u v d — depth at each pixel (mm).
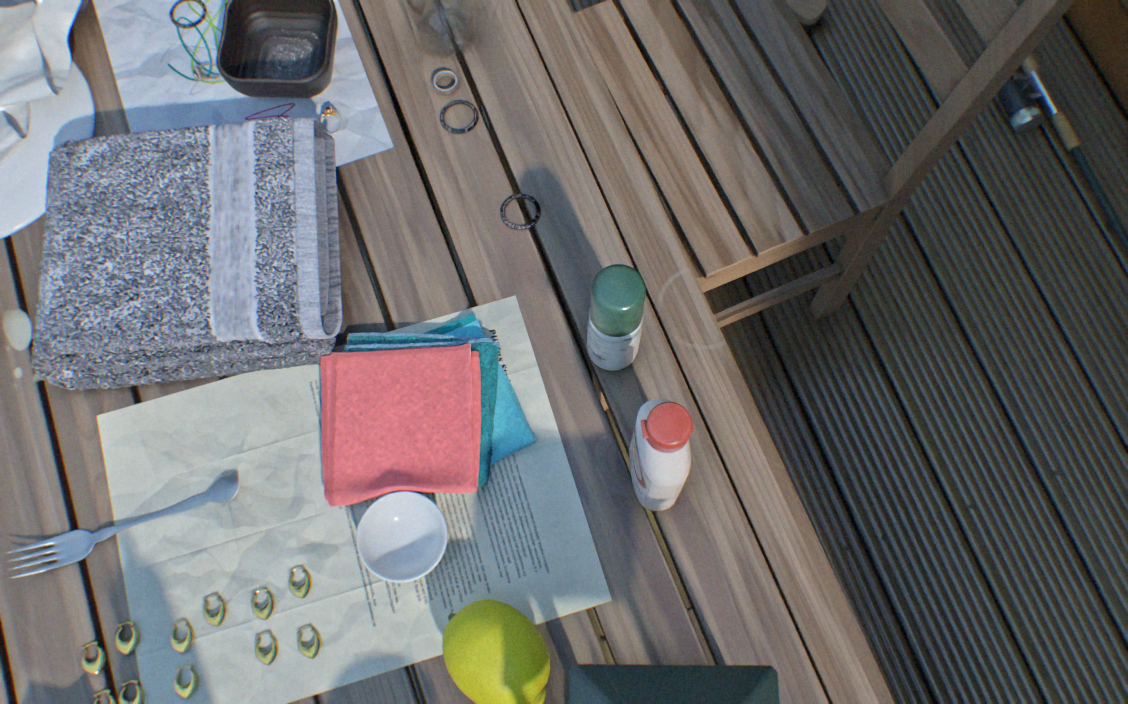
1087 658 1583
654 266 1007
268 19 1086
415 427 933
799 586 907
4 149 1024
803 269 1797
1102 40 1888
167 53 1094
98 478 946
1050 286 1780
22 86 1022
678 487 840
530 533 924
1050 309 1772
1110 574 1622
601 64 1419
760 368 1739
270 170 988
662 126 1386
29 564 912
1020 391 1722
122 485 944
